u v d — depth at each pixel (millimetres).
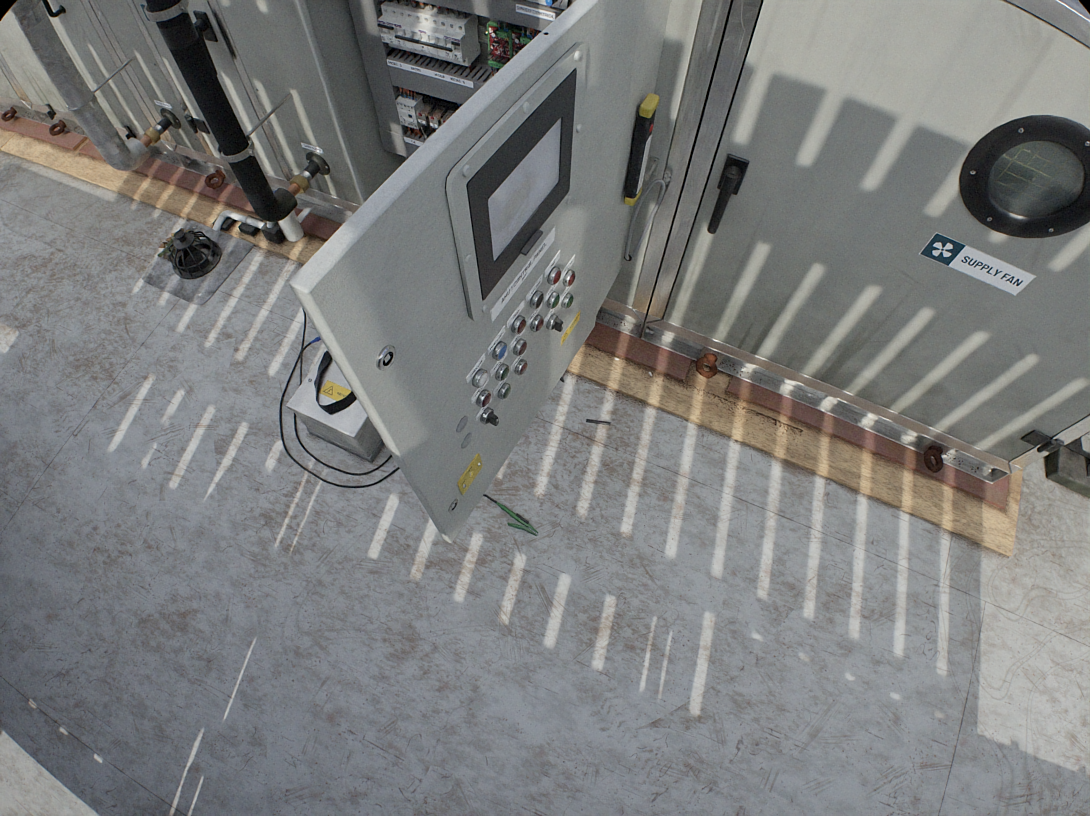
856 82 835
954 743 1258
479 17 994
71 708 1256
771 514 1486
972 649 1346
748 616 1382
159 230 1858
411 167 484
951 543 1457
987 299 1045
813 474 1532
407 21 998
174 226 1865
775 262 1218
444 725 1276
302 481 1505
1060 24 613
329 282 448
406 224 502
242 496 1486
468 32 988
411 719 1280
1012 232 904
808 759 1251
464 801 1213
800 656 1344
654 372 1637
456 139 504
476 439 975
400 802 1209
